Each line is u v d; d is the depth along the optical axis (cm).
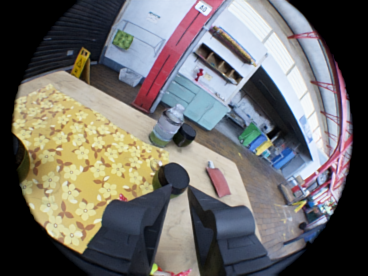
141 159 36.2
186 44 144.6
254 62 218.9
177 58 157.1
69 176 19.3
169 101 255.0
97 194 21.2
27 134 15.9
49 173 16.2
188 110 267.6
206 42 226.6
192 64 259.3
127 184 27.6
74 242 11.5
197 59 251.7
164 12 184.4
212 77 276.9
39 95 23.5
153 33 199.2
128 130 41.7
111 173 27.0
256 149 475.2
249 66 253.1
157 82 179.0
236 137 466.8
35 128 18.4
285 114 530.1
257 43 215.2
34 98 21.5
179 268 17.6
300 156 593.5
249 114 704.3
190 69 266.7
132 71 254.4
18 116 15.2
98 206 19.5
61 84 33.3
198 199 7.5
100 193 21.8
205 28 131.8
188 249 22.5
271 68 248.4
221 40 221.4
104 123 36.5
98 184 22.9
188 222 28.9
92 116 34.9
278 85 274.2
